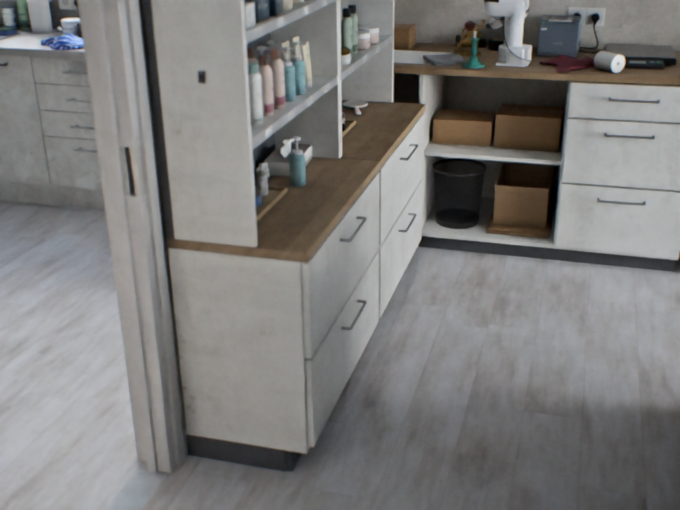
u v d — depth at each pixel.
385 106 3.853
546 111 4.088
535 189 4.102
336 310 2.738
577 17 4.098
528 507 2.527
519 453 2.761
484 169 4.170
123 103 2.231
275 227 2.543
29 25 4.903
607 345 3.383
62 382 3.183
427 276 3.980
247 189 2.341
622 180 3.828
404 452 2.772
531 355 3.319
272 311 2.472
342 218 2.711
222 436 2.704
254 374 2.577
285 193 2.807
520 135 4.055
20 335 3.514
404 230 3.571
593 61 3.836
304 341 2.499
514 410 2.981
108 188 2.384
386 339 3.445
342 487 2.618
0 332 3.540
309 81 2.862
